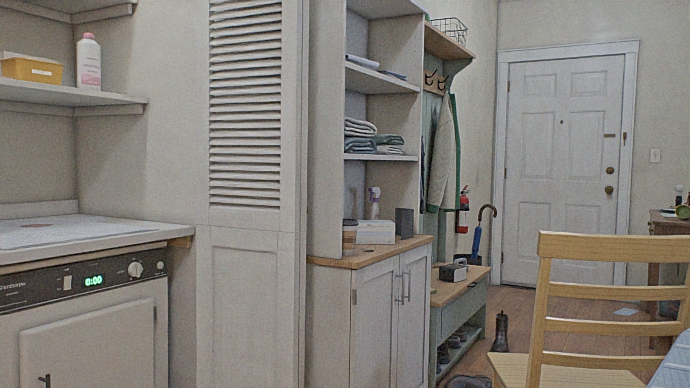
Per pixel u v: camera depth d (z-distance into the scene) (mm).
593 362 1376
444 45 2948
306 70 1535
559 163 4514
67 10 2084
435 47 3003
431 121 3242
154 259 1764
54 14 2076
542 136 4574
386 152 2137
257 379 1609
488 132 4625
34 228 1704
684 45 4026
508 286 4772
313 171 1786
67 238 1508
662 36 4095
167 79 1913
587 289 1328
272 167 1551
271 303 1577
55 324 1442
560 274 4554
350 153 1854
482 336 3335
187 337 1925
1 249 1341
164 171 1944
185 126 1879
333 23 1719
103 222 1925
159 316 1802
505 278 4791
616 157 4295
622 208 4274
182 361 1944
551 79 4517
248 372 1623
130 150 2032
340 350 1766
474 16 4071
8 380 1370
